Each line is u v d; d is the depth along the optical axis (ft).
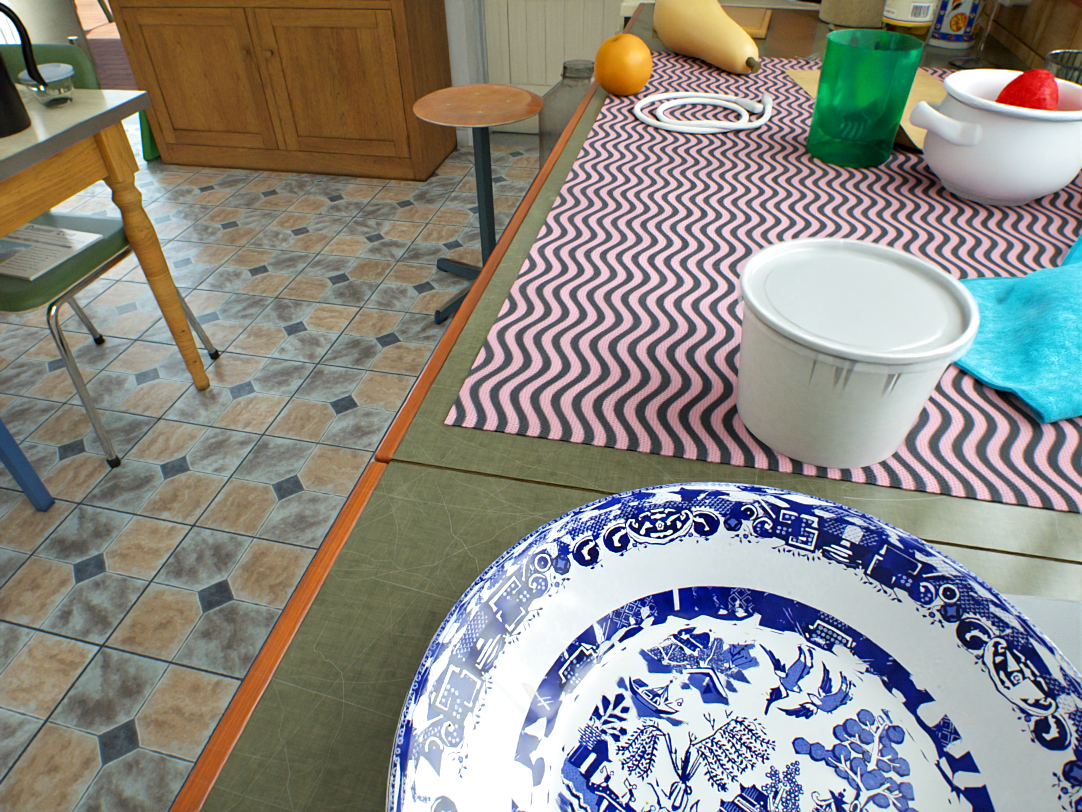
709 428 1.263
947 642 0.827
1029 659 0.769
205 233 8.473
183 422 5.779
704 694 0.853
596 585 0.911
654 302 1.592
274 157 9.803
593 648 0.887
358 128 9.275
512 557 0.877
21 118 4.108
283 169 9.895
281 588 4.511
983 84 2.046
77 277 4.832
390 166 9.512
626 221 1.912
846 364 1.024
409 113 8.973
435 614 0.978
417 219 8.667
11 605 4.409
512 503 1.135
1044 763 0.712
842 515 0.924
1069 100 1.938
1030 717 0.743
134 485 5.228
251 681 0.903
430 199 9.121
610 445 1.232
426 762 0.697
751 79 2.963
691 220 1.914
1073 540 1.059
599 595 0.909
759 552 0.940
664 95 2.730
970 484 1.149
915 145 2.275
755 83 2.917
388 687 0.895
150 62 9.264
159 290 5.409
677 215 1.938
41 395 6.079
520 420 1.286
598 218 1.928
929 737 0.796
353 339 6.676
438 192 9.290
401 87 8.785
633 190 2.072
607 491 1.153
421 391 1.362
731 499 0.955
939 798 0.751
